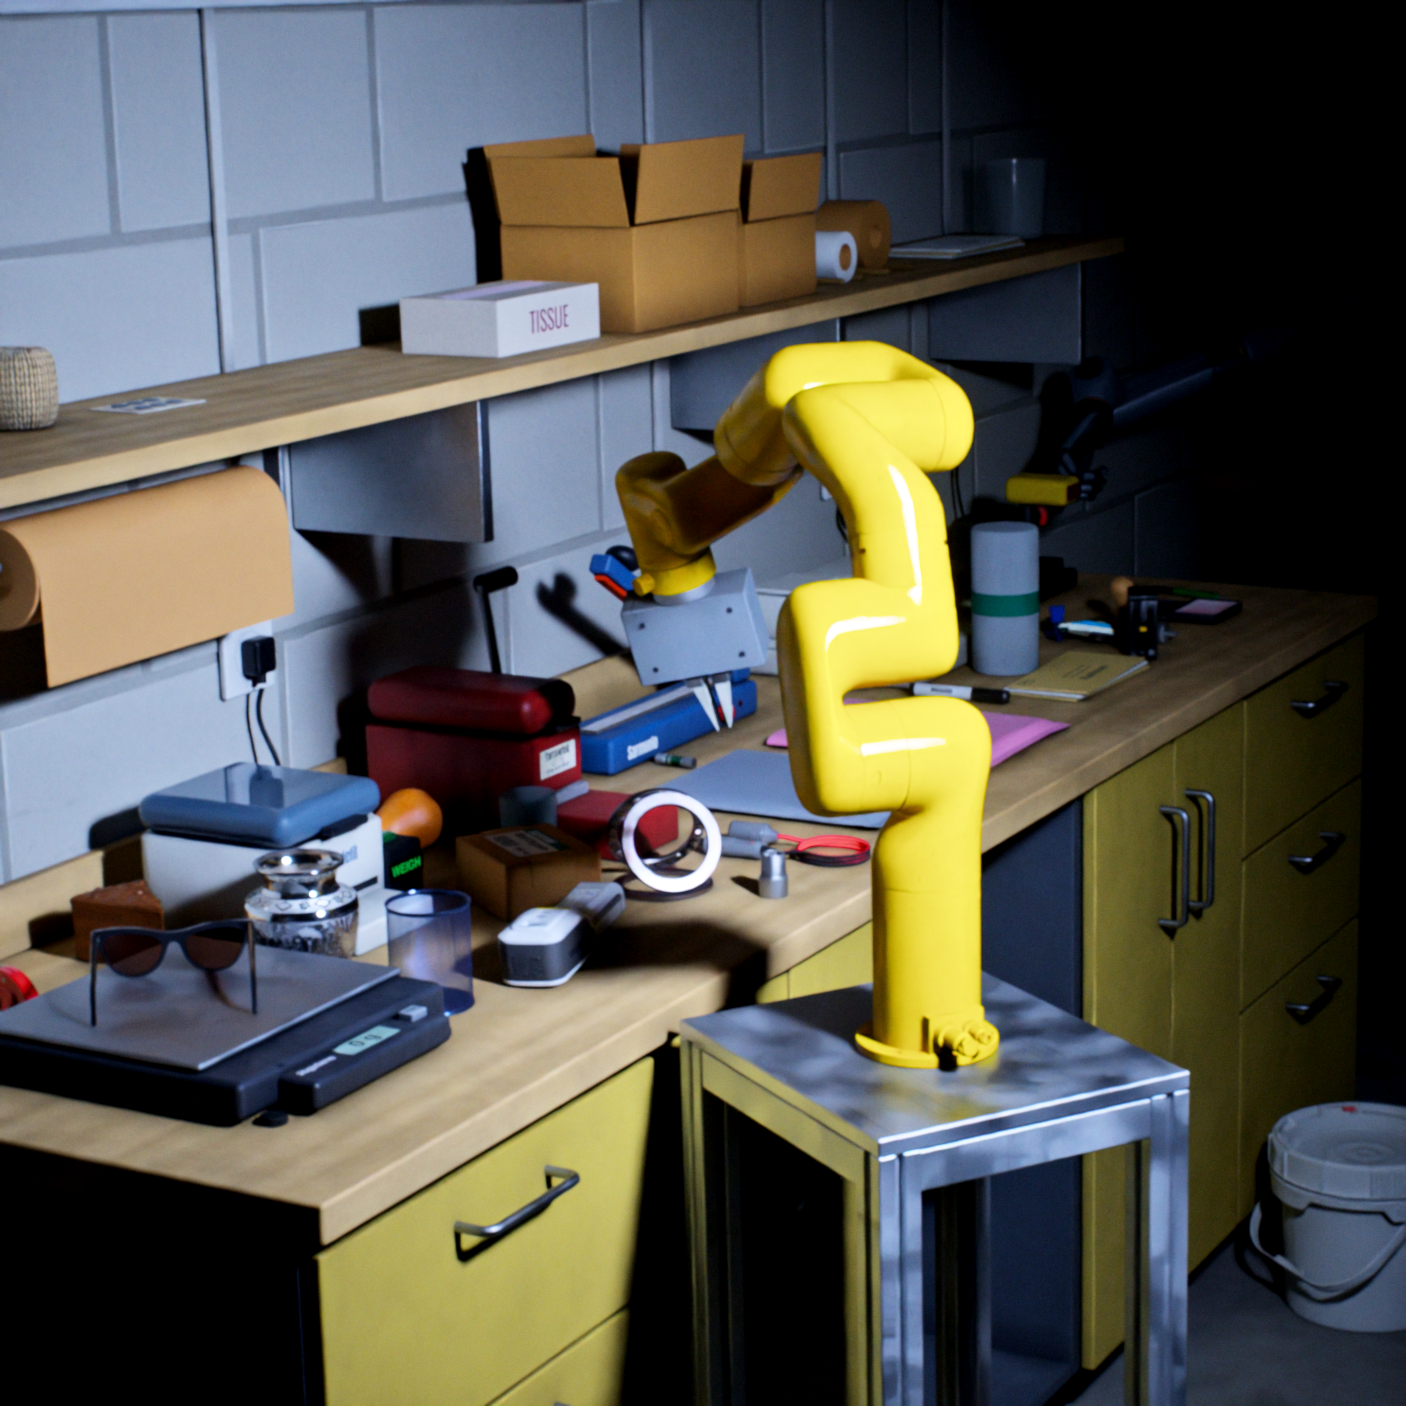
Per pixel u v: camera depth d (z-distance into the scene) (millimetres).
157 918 2979
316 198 3399
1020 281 4666
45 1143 2552
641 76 3966
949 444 2761
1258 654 4248
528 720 3350
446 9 3579
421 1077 2685
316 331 3419
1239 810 4218
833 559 4557
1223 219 5830
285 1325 2466
